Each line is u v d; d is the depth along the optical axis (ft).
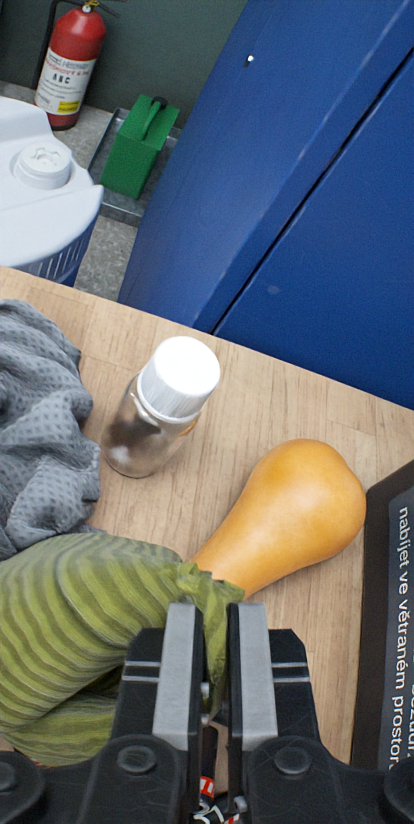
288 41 1.635
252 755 0.242
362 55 0.958
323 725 1.005
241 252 1.422
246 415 1.260
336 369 1.748
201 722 0.306
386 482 1.204
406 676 0.932
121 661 0.458
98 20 4.727
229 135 2.092
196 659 0.314
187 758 0.262
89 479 0.956
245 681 0.296
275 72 1.667
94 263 5.065
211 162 2.291
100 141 5.613
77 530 0.967
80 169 2.627
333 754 0.983
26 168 2.437
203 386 0.879
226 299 1.570
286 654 0.335
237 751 0.263
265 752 0.243
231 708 0.283
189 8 4.961
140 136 4.985
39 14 5.084
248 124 1.805
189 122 3.964
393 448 1.377
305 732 0.273
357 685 1.067
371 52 0.929
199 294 1.685
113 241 5.261
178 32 5.216
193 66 5.557
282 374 1.348
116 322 1.245
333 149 1.134
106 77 5.757
